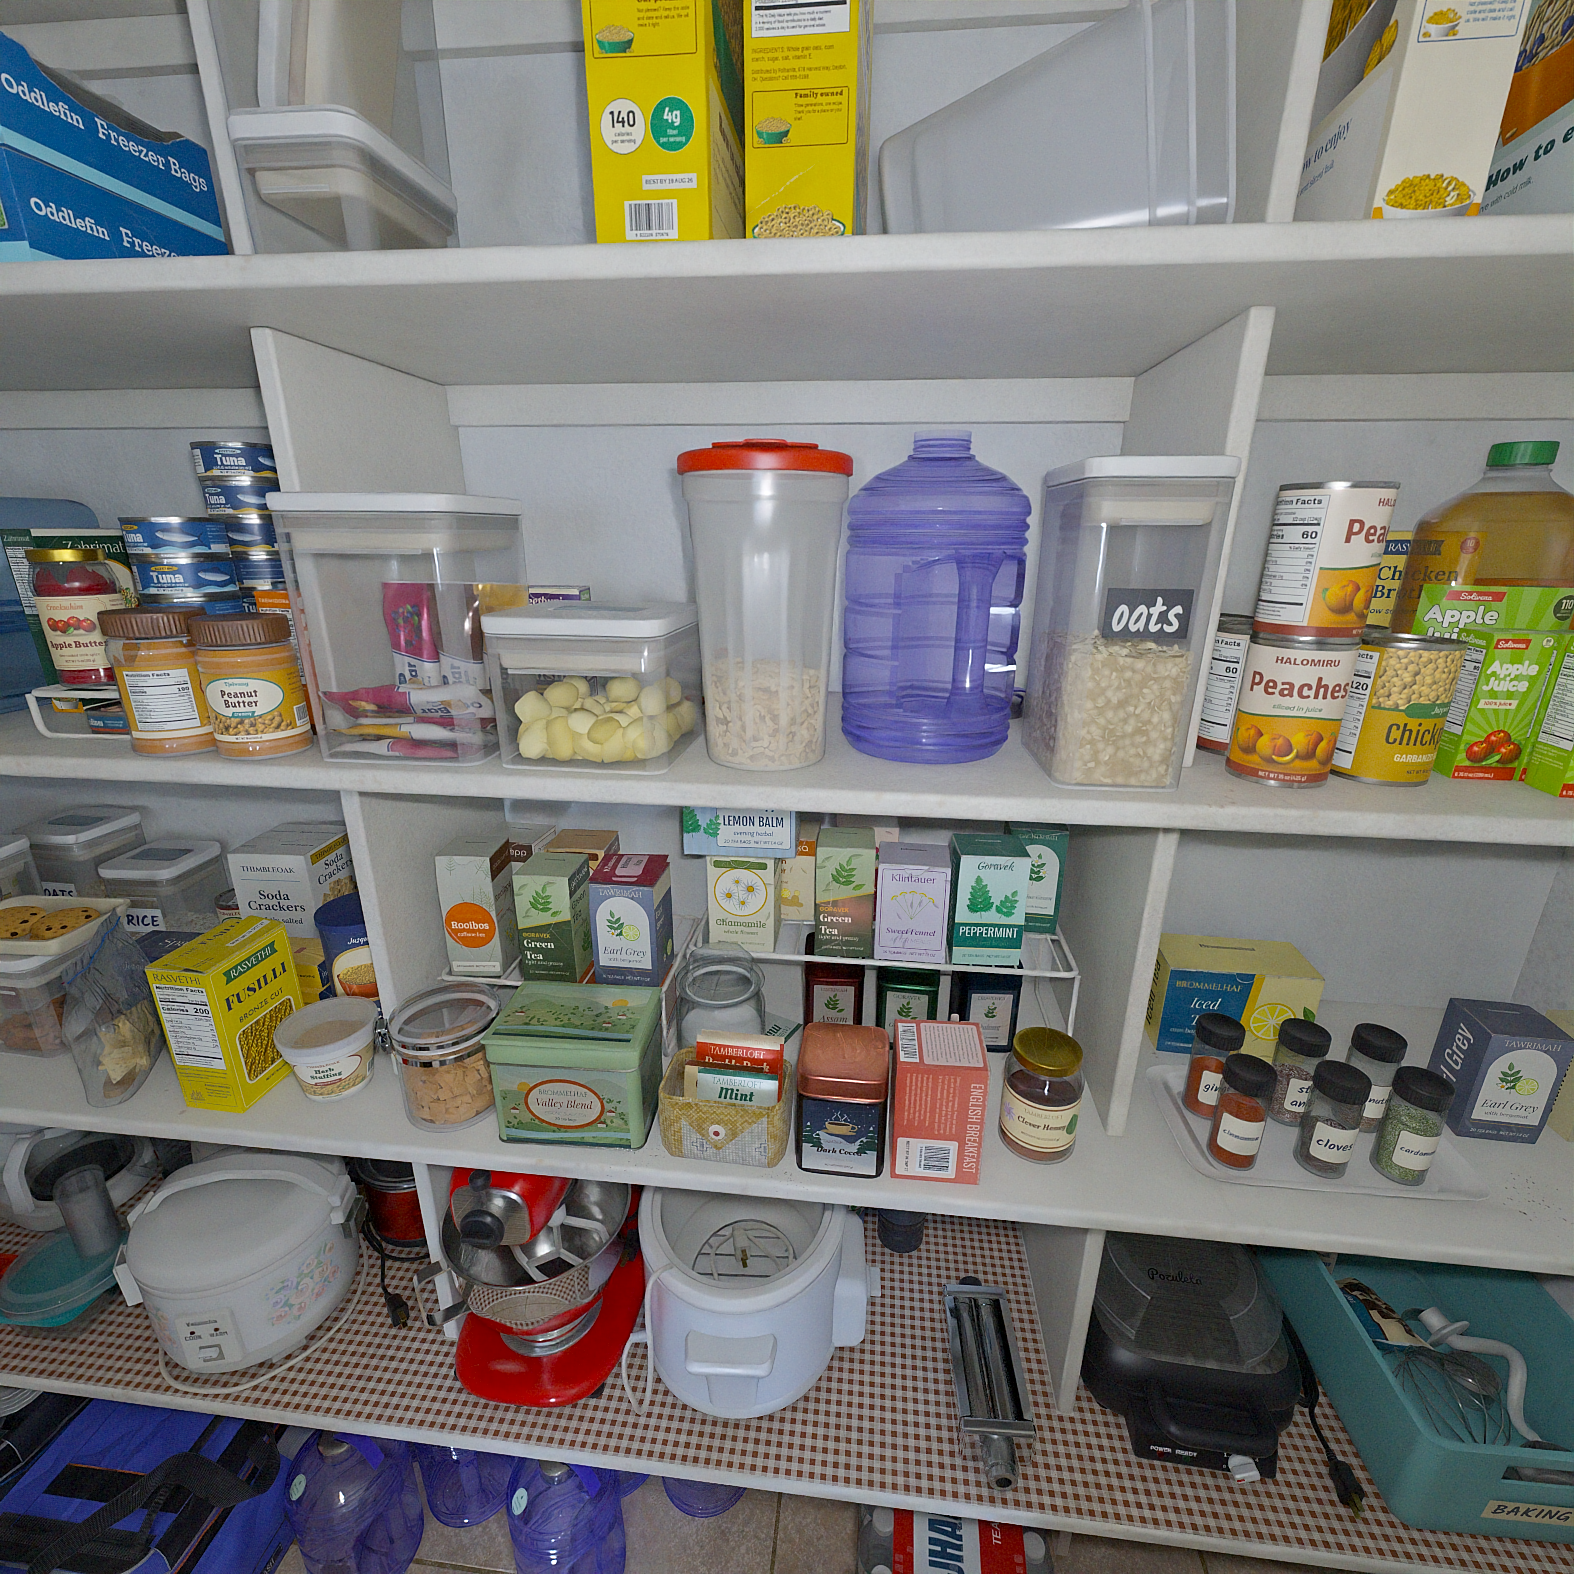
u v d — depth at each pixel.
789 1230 1.101
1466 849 0.942
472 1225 0.806
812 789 0.601
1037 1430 0.906
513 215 0.836
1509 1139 0.787
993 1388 0.916
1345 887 0.974
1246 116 0.569
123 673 0.642
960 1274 1.096
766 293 0.532
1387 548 0.766
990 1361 0.944
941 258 0.476
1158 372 0.733
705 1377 0.888
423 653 0.748
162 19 0.797
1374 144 0.491
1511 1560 0.795
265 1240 0.928
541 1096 0.754
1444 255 0.451
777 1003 1.010
